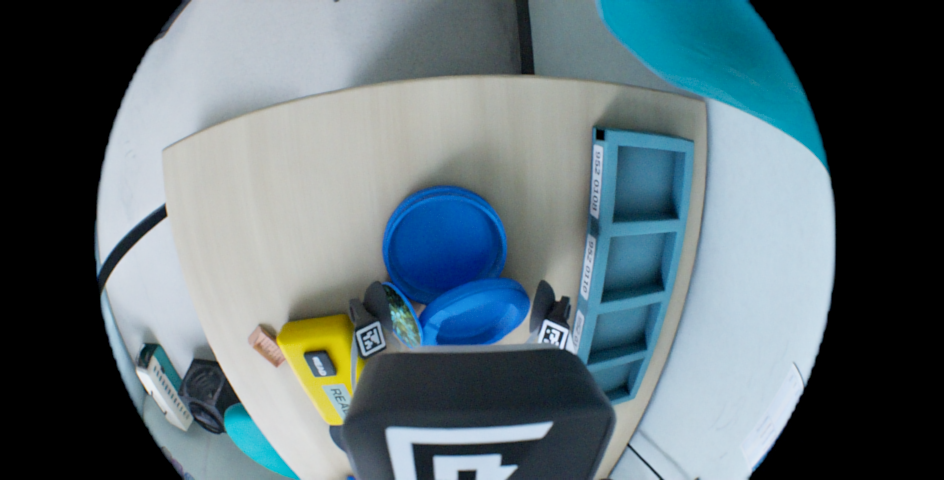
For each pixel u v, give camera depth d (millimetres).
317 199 247
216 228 240
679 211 270
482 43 873
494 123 246
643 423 455
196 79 730
